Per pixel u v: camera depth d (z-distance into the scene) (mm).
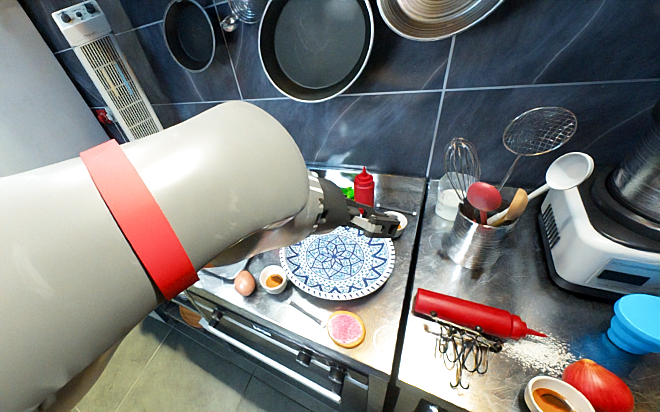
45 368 106
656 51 483
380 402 717
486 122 679
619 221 486
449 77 655
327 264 767
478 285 636
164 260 127
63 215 115
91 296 113
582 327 531
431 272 688
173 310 1616
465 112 687
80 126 1524
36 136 1361
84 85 1476
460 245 647
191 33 847
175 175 137
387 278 654
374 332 625
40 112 1359
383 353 591
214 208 142
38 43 1310
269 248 265
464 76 640
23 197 117
